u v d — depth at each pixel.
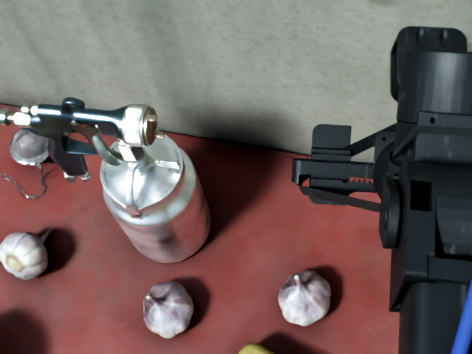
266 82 0.710
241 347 0.738
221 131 0.831
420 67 0.389
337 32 0.610
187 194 0.682
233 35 0.649
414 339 0.305
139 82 0.769
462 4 0.543
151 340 0.748
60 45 0.737
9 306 0.778
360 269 0.764
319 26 0.608
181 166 0.663
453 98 0.380
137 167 0.640
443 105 0.382
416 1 0.551
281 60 0.668
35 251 0.753
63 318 0.767
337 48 0.631
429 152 0.379
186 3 0.622
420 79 0.390
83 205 0.824
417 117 0.384
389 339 0.729
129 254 0.793
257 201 0.808
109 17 0.669
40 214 0.823
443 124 0.376
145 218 0.673
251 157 0.833
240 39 0.652
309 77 0.684
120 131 0.576
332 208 0.797
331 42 0.625
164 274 0.779
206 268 0.778
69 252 0.800
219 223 0.800
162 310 0.719
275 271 0.770
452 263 0.312
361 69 0.651
